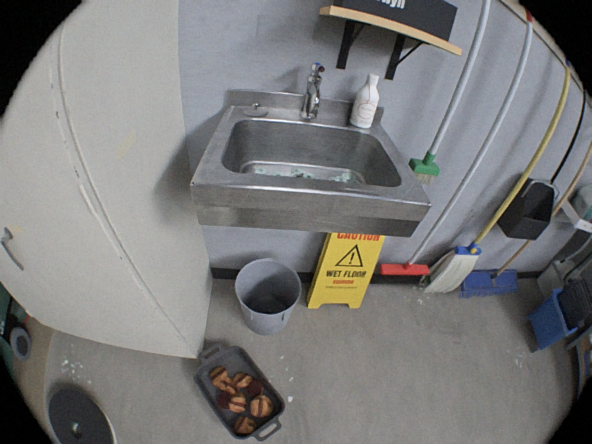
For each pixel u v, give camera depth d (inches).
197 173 15.98
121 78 12.12
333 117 25.68
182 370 37.71
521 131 26.65
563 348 45.79
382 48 20.83
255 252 45.16
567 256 56.91
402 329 48.76
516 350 46.33
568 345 44.15
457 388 40.38
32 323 33.35
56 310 24.64
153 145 19.36
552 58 15.49
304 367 41.65
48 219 12.24
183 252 30.77
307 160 26.47
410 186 18.66
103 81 10.33
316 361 42.65
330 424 35.28
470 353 45.81
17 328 26.06
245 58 21.42
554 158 29.30
